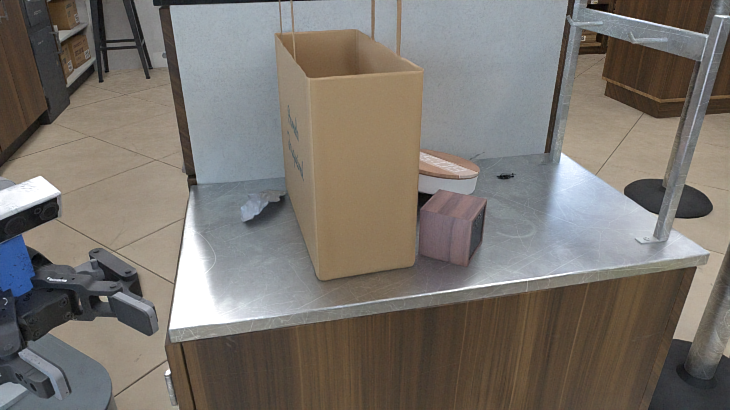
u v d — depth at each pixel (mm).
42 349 978
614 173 2422
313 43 806
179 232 1958
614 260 694
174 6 777
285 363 632
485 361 706
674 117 3157
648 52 3129
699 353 1203
